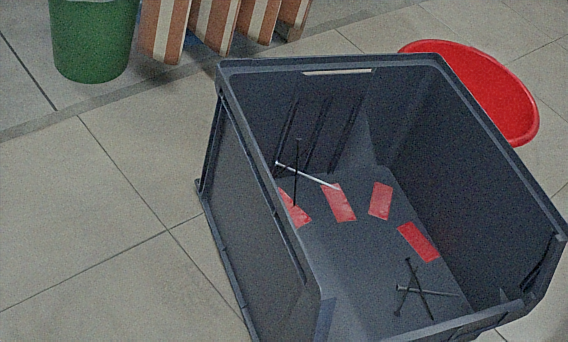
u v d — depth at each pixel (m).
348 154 1.357
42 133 1.265
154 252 1.136
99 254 1.104
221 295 1.110
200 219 1.213
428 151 1.291
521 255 1.071
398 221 1.326
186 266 1.133
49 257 1.073
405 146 1.364
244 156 1.005
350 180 1.376
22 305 0.997
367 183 1.382
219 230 1.169
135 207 1.195
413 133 1.331
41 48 1.445
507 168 1.083
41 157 1.221
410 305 1.182
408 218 1.338
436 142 1.263
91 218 1.152
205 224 1.207
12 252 1.060
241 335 1.064
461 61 1.649
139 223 1.172
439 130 1.249
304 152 1.256
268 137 1.220
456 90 1.191
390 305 1.172
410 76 1.236
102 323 1.015
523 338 1.192
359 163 1.397
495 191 1.118
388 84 1.230
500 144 1.108
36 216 1.124
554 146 1.664
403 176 1.384
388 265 1.238
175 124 1.374
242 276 1.081
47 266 1.060
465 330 1.017
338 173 1.382
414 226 1.324
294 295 0.887
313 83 1.135
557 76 1.938
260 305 1.016
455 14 2.041
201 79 1.499
